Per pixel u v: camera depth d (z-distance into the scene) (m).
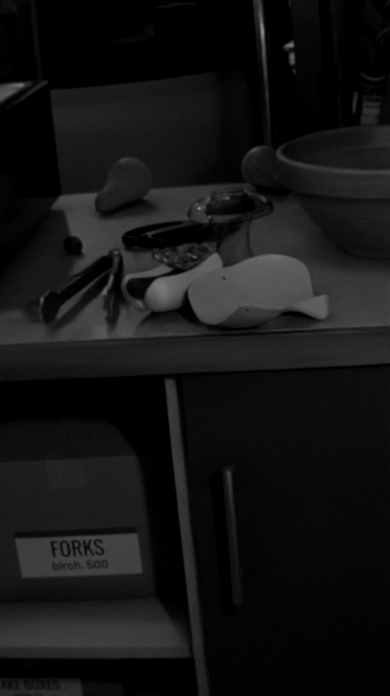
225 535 1.285
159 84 2.654
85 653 1.407
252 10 2.713
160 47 2.613
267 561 1.293
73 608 1.489
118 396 1.606
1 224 1.436
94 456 1.433
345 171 1.294
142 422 1.518
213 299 1.239
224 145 2.745
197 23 2.622
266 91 1.870
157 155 2.685
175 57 2.632
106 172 2.687
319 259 1.414
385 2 1.439
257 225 1.585
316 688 1.353
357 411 1.219
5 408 1.598
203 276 1.262
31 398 1.624
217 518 1.278
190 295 1.228
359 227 1.345
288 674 1.348
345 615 1.312
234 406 1.228
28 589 1.501
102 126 2.653
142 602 1.492
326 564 1.289
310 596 1.306
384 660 1.331
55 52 2.599
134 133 2.659
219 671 1.354
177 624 1.437
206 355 1.198
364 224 1.338
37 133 1.640
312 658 1.337
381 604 1.303
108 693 1.582
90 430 1.506
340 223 1.357
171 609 1.471
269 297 1.272
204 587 1.312
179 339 1.194
